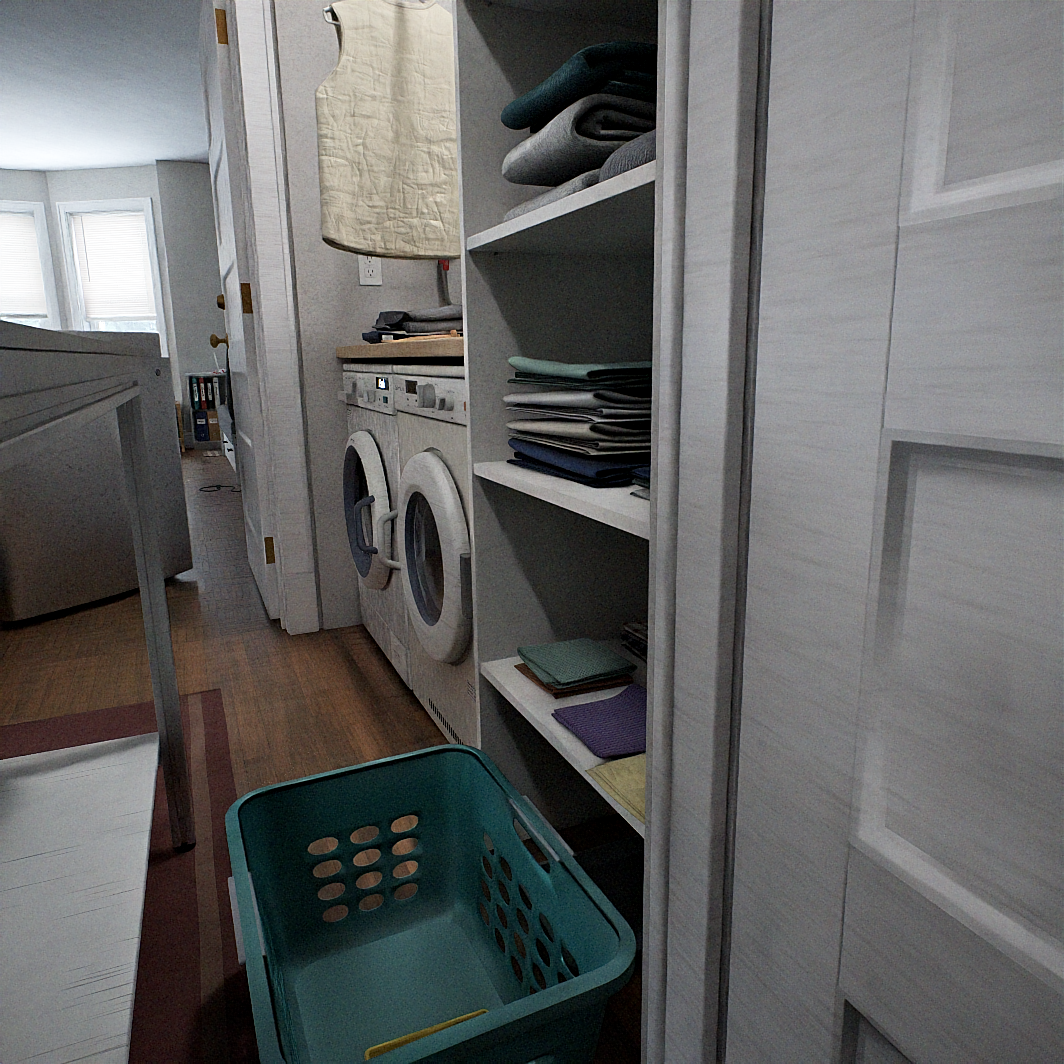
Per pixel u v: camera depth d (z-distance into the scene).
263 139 2.201
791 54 0.452
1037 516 0.359
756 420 0.511
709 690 0.564
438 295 2.487
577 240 1.084
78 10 4.157
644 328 1.325
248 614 2.705
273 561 2.577
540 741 1.397
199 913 1.237
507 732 1.364
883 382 0.417
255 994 0.753
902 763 0.445
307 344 2.350
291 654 2.333
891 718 0.448
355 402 2.242
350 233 1.910
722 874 0.595
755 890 0.564
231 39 2.180
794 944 0.531
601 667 1.213
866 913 0.468
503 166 1.107
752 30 0.468
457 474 1.483
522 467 1.185
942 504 0.404
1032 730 0.372
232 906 0.879
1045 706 0.365
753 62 0.473
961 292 0.371
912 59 0.382
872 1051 0.490
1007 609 0.377
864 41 0.405
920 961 0.434
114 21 4.299
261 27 2.147
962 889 0.414
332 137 1.845
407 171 1.927
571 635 1.381
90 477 2.706
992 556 0.382
